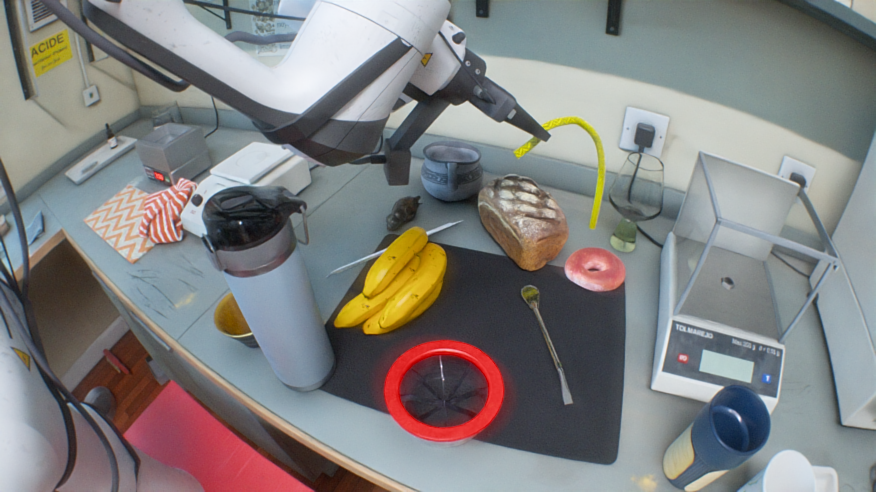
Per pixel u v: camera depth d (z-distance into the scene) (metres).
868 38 0.229
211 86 0.205
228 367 0.471
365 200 0.779
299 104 0.246
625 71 0.616
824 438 0.303
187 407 0.502
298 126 0.244
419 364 0.431
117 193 0.872
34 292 1.037
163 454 0.429
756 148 0.561
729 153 0.597
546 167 0.787
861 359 0.301
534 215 0.567
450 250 0.650
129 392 1.297
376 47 0.245
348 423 0.418
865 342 0.303
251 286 0.324
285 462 1.024
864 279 0.341
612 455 0.367
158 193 0.790
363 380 0.462
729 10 0.454
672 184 0.692
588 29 0.602
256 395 0.441
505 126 0.791
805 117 0.471
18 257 0.650
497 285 0.586
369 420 0.422
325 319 0.543
